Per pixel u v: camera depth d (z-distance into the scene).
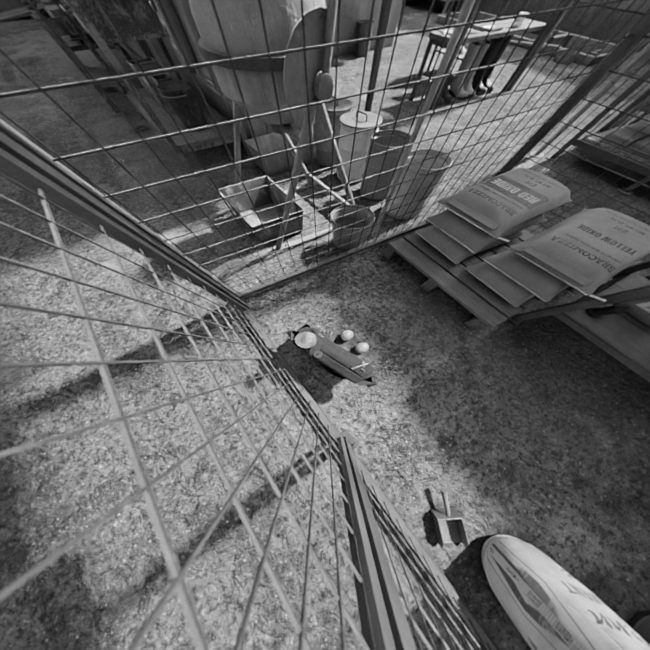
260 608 0.603
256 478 0.735
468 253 0.945
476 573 0.638
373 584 0.259
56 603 0.604
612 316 0.793
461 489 0.726
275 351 0.867
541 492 0.725
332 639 0.579
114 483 0.725
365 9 2.318
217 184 1.451
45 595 0.610
